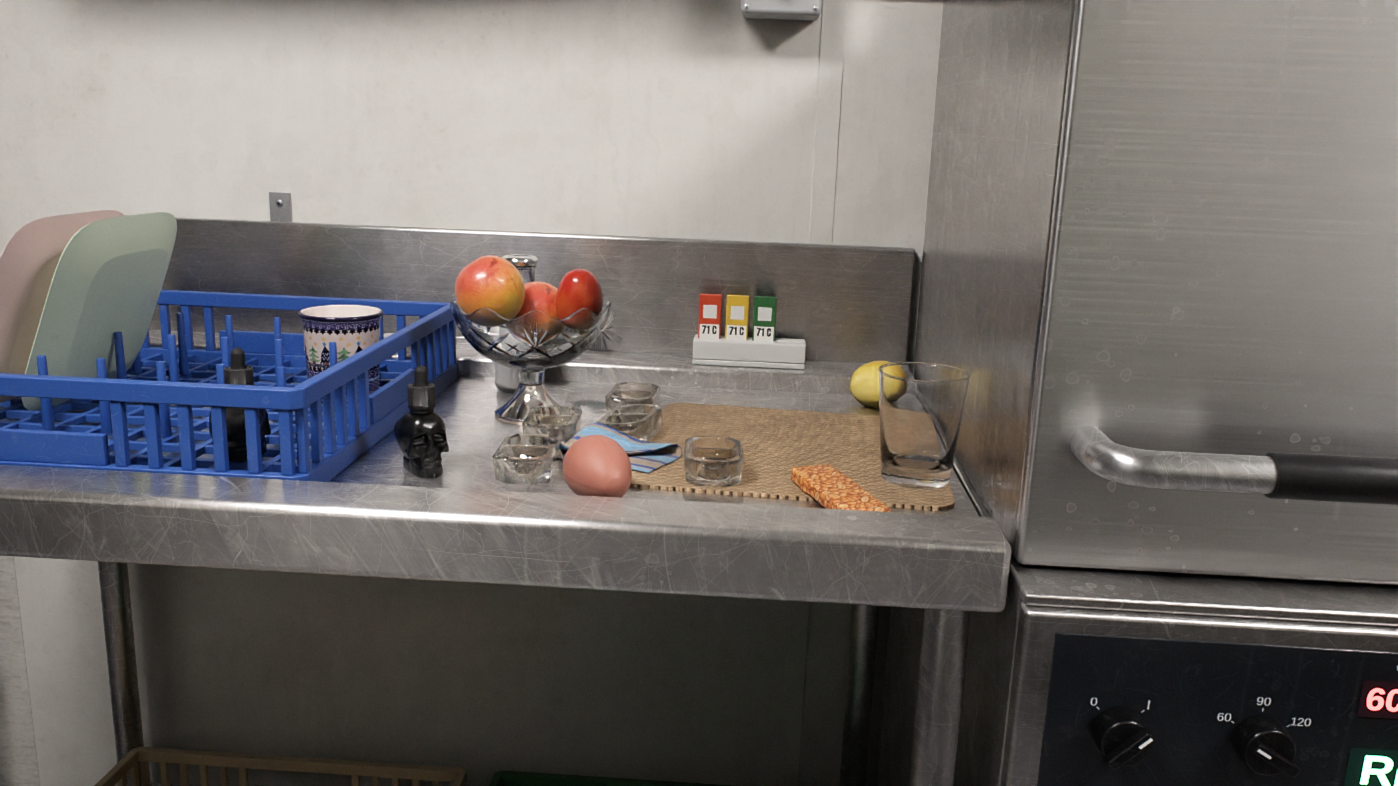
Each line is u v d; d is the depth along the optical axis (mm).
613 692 1672
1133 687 827
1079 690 830
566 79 1469
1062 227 810
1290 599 834
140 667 1710
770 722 1668
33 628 1705
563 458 1080
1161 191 800
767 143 1473
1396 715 819
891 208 1483
